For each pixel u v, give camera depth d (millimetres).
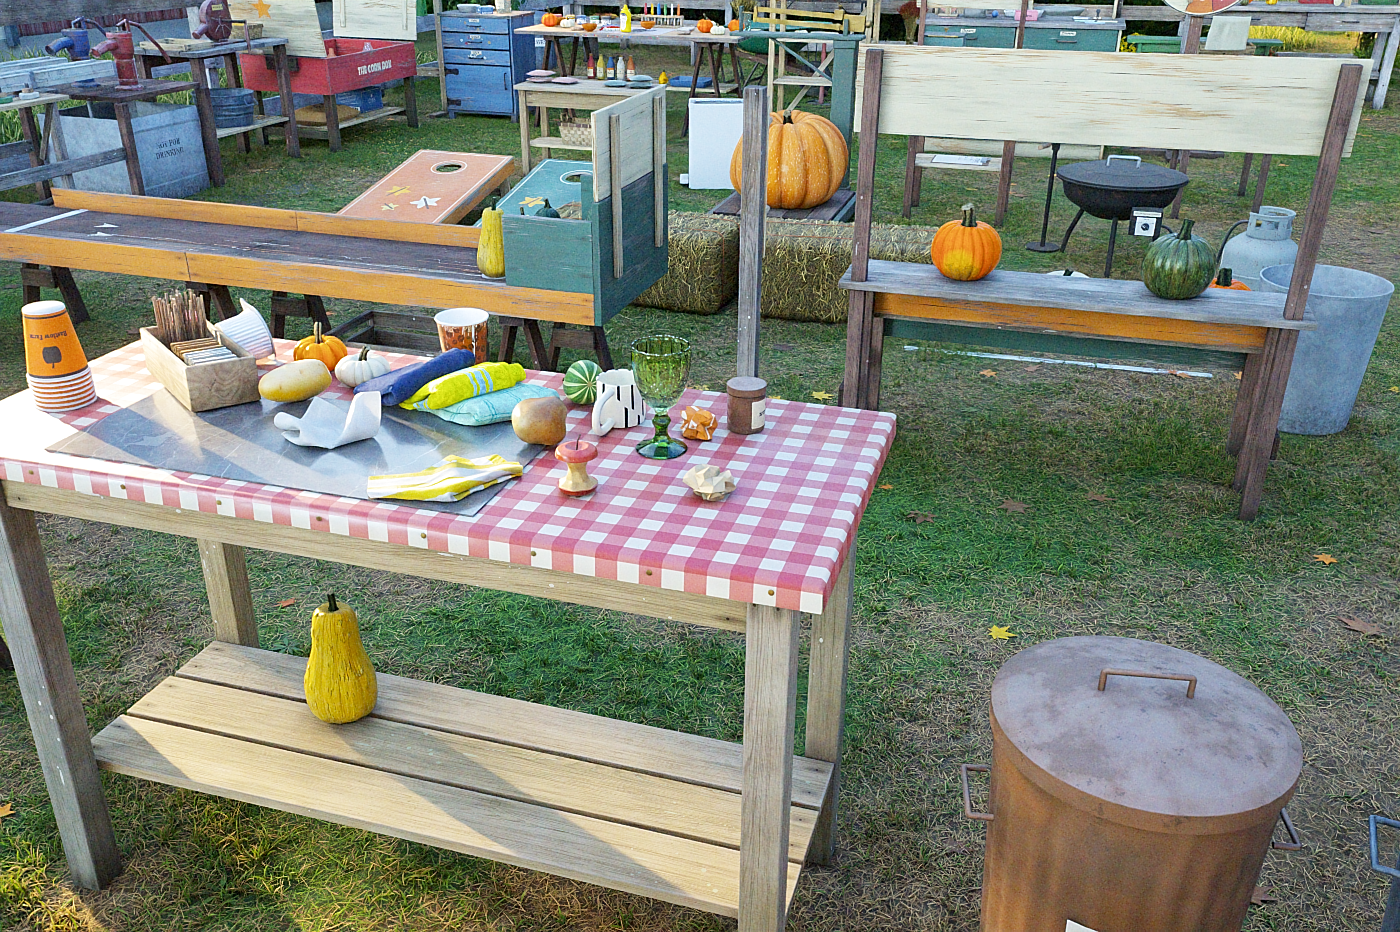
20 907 2181
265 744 2228
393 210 6442
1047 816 1648
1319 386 4075
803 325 5128
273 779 2126
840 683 2109
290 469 1749
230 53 8258
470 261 4363
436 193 6609
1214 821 1542
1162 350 3969
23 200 7134
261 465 1760
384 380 1970
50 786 2137
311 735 2238
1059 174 5948
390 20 9392
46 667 2024
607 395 1856
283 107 8302
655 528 1599
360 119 8999
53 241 4304
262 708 2312
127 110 6720
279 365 2147
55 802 2152
